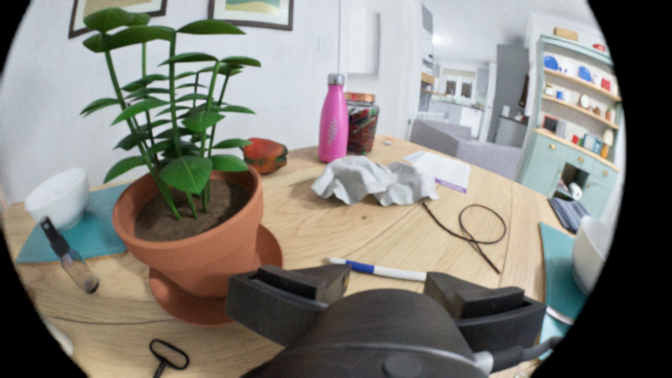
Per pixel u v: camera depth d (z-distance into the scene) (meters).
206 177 0.071
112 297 0.073
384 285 0.139
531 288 0.064
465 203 0.250
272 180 0.338
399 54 1.645
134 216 0.097
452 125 1.340
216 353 0.070
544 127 0.860
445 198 0.272
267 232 0.188
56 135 0.298
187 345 0.068
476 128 3.780
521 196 0.234
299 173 0.369
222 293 0.109
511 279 0.092
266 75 0.830
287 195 0.293
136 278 0.108
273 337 0.053
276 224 0.227
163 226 0.096
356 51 1.889
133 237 0.061
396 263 0.163
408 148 0.540
